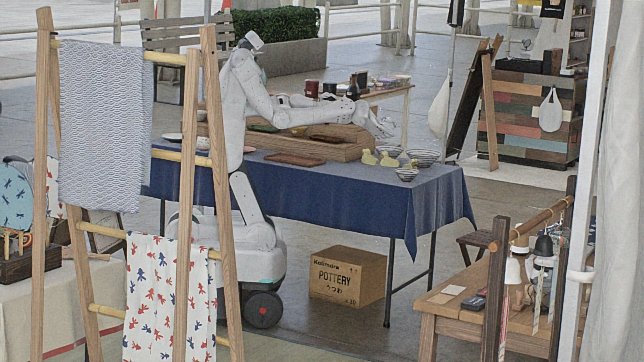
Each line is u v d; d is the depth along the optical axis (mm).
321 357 4898
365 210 5207
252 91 4919
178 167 5677
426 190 5238
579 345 3176
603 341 2546
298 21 14352
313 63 14651
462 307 3361
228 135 5133
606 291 2504
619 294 2537
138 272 3315
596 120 2270
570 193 3031
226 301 3220
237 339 3276
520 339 3292
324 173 5294
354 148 5608
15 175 3403
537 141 9211
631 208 2473
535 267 3538
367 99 7812
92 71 3116
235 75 4898
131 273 3343
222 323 5240
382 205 5162
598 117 2271
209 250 3202
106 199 3164
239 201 5239
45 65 3156
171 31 11647
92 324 3566
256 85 4916
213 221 5389
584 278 2324
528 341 3281
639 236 2593
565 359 2387
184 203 2986
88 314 3541
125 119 3102
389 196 5138
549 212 2842
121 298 3769
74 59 3146
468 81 8858
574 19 9890
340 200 5266
